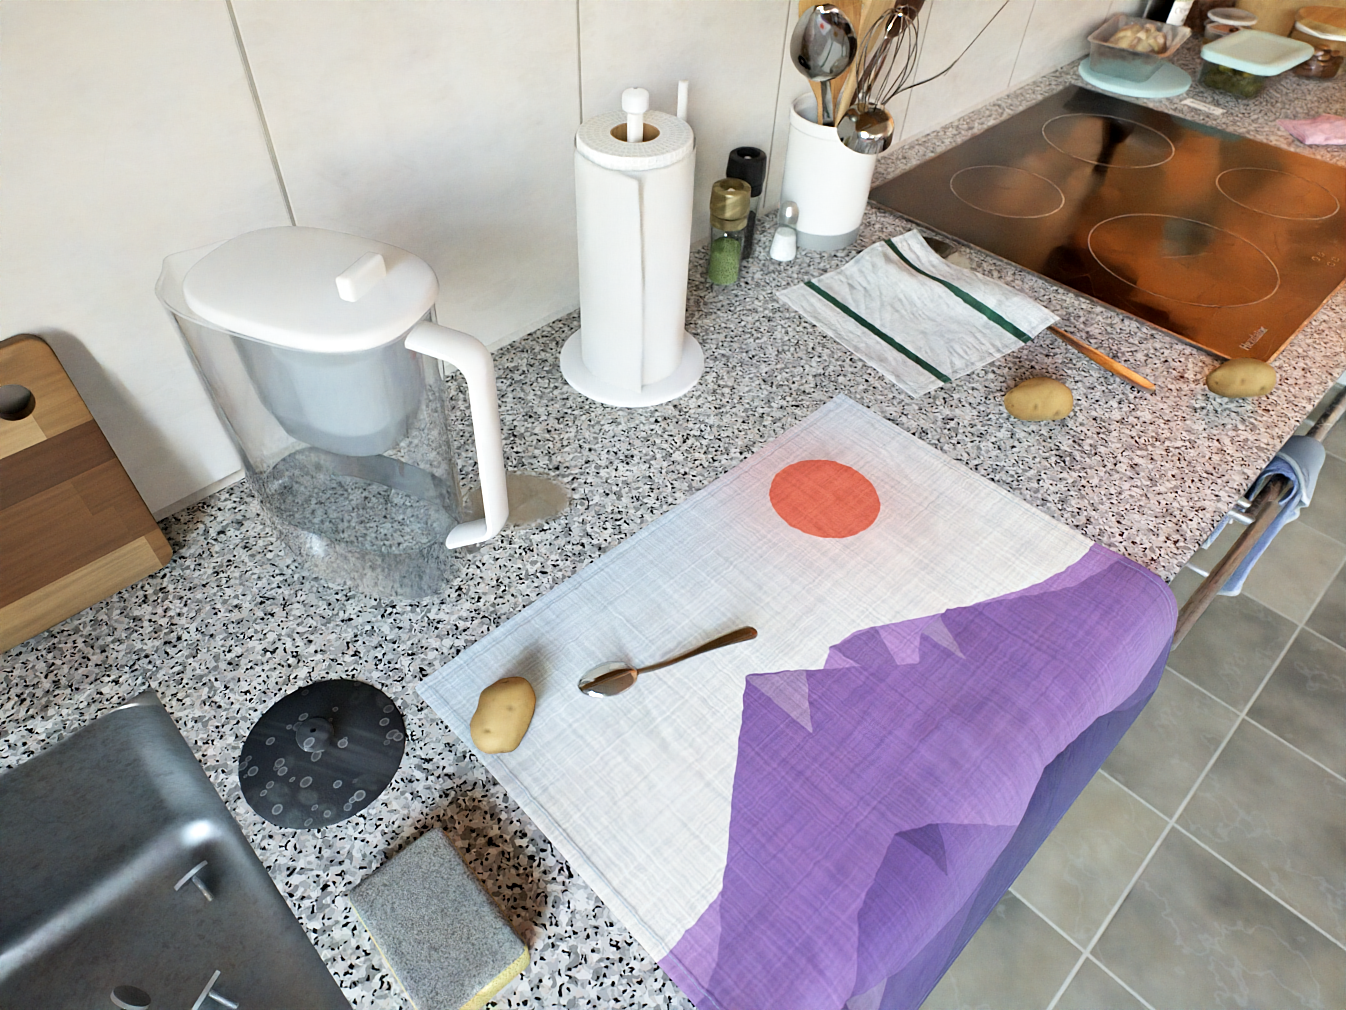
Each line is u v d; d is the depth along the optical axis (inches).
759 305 37.99
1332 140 49.29
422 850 20.22
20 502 24.03
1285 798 59.44
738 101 37.90
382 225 29.05
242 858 29.91
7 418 23.24
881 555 28.08
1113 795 59.52
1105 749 27.00
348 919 20.35
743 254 39.80
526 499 29.78
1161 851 56.88
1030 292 38.85
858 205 39.83
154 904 29.01
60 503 24.72
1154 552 28.28
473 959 18.61
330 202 27.29
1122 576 27.27
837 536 28.64
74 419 24.17
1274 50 53.60
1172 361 35.39
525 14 28.38
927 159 47.59
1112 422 32.74
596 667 24.89
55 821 26.58
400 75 26.58
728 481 30.38
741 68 36.88
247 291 19.90
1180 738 62.52
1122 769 60.85
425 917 19.20
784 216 38.78
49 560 25.09
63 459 24.36
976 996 50.94
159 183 23.52
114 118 21.95
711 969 19.54
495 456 22.28
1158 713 63.92
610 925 20.29
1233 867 56.19
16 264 22.23
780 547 28.30
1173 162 47.55
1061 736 23.95
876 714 24.09
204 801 30.04
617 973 19.58
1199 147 48.88
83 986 27.32
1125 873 55.89
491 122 29.77
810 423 32.53
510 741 22.65
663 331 32.07
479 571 27.61
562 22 29.52
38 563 24.92
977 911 23.23
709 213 40.82
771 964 19.51
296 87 24.63
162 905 28.99
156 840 29.79
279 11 23.23
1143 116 51.79
